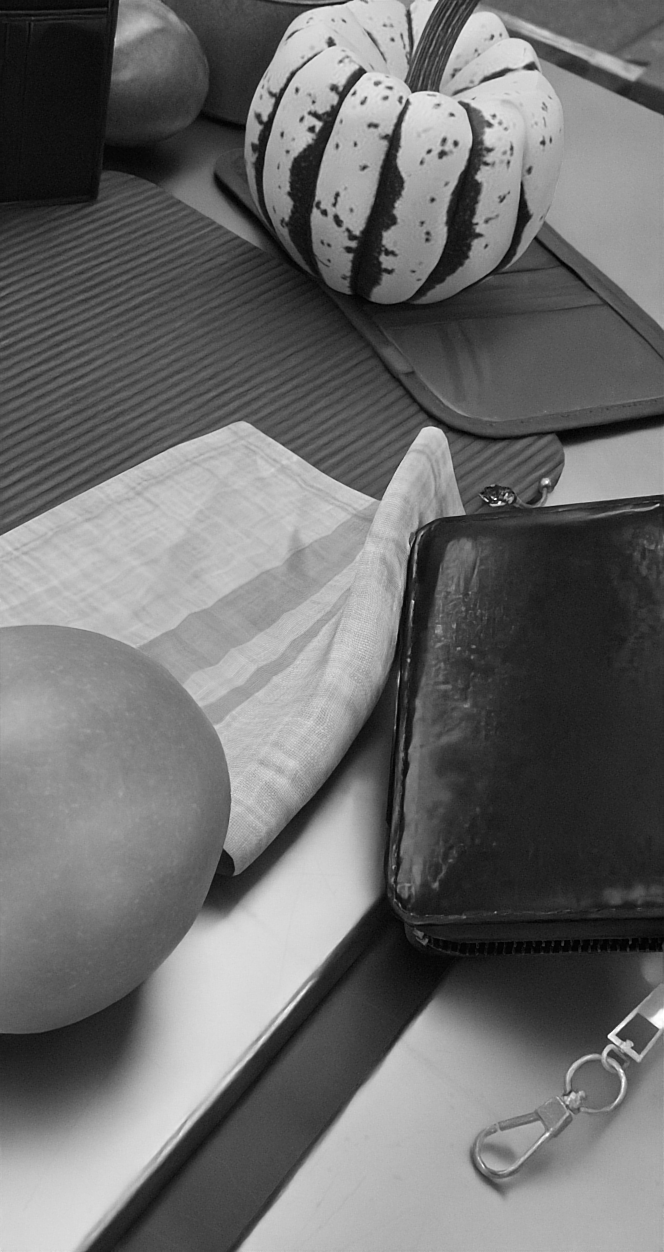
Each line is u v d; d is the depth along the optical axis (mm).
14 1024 315
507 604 404
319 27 516
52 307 529
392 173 502
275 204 528
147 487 468
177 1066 348
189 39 591
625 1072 368
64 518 452
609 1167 350
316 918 382
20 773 300
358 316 554
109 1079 342
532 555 410
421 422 522
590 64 2001
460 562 416
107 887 303
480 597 408
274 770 378
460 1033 367
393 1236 330
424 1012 369
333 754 389
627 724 377
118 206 580
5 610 419
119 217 575
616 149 698
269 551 457
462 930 366
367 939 393
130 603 432
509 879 365
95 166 569
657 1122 360
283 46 522
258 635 432
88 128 557
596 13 2832
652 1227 342
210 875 330
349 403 522
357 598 402
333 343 544
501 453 518
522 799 374
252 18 615
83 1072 343
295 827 400
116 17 533
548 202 534
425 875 372
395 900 372
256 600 442
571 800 370
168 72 582
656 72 1999
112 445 484
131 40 576
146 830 307
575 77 742
